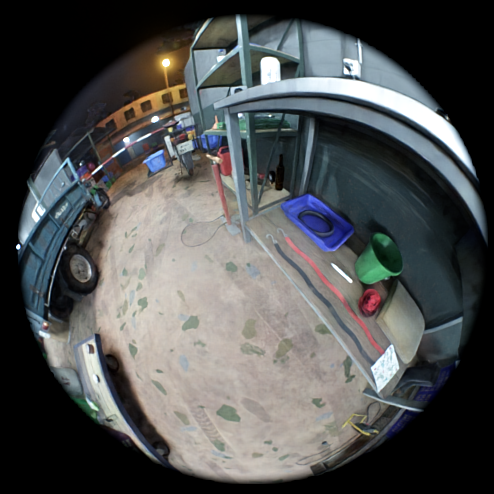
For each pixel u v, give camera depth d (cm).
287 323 63.8
